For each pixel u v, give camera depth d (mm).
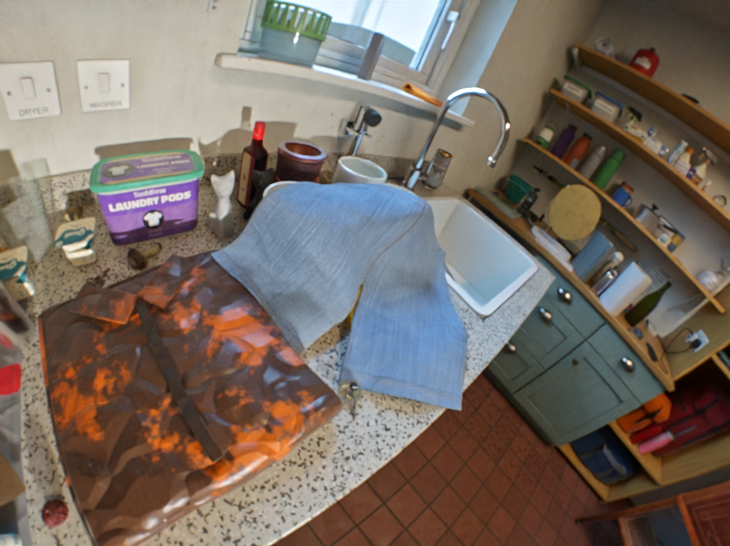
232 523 179
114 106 304
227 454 197
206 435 194
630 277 853
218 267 345
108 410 171
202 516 173
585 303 1033
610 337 957
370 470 262
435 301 496
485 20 698
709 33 520
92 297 228
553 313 1165
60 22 175
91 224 289
